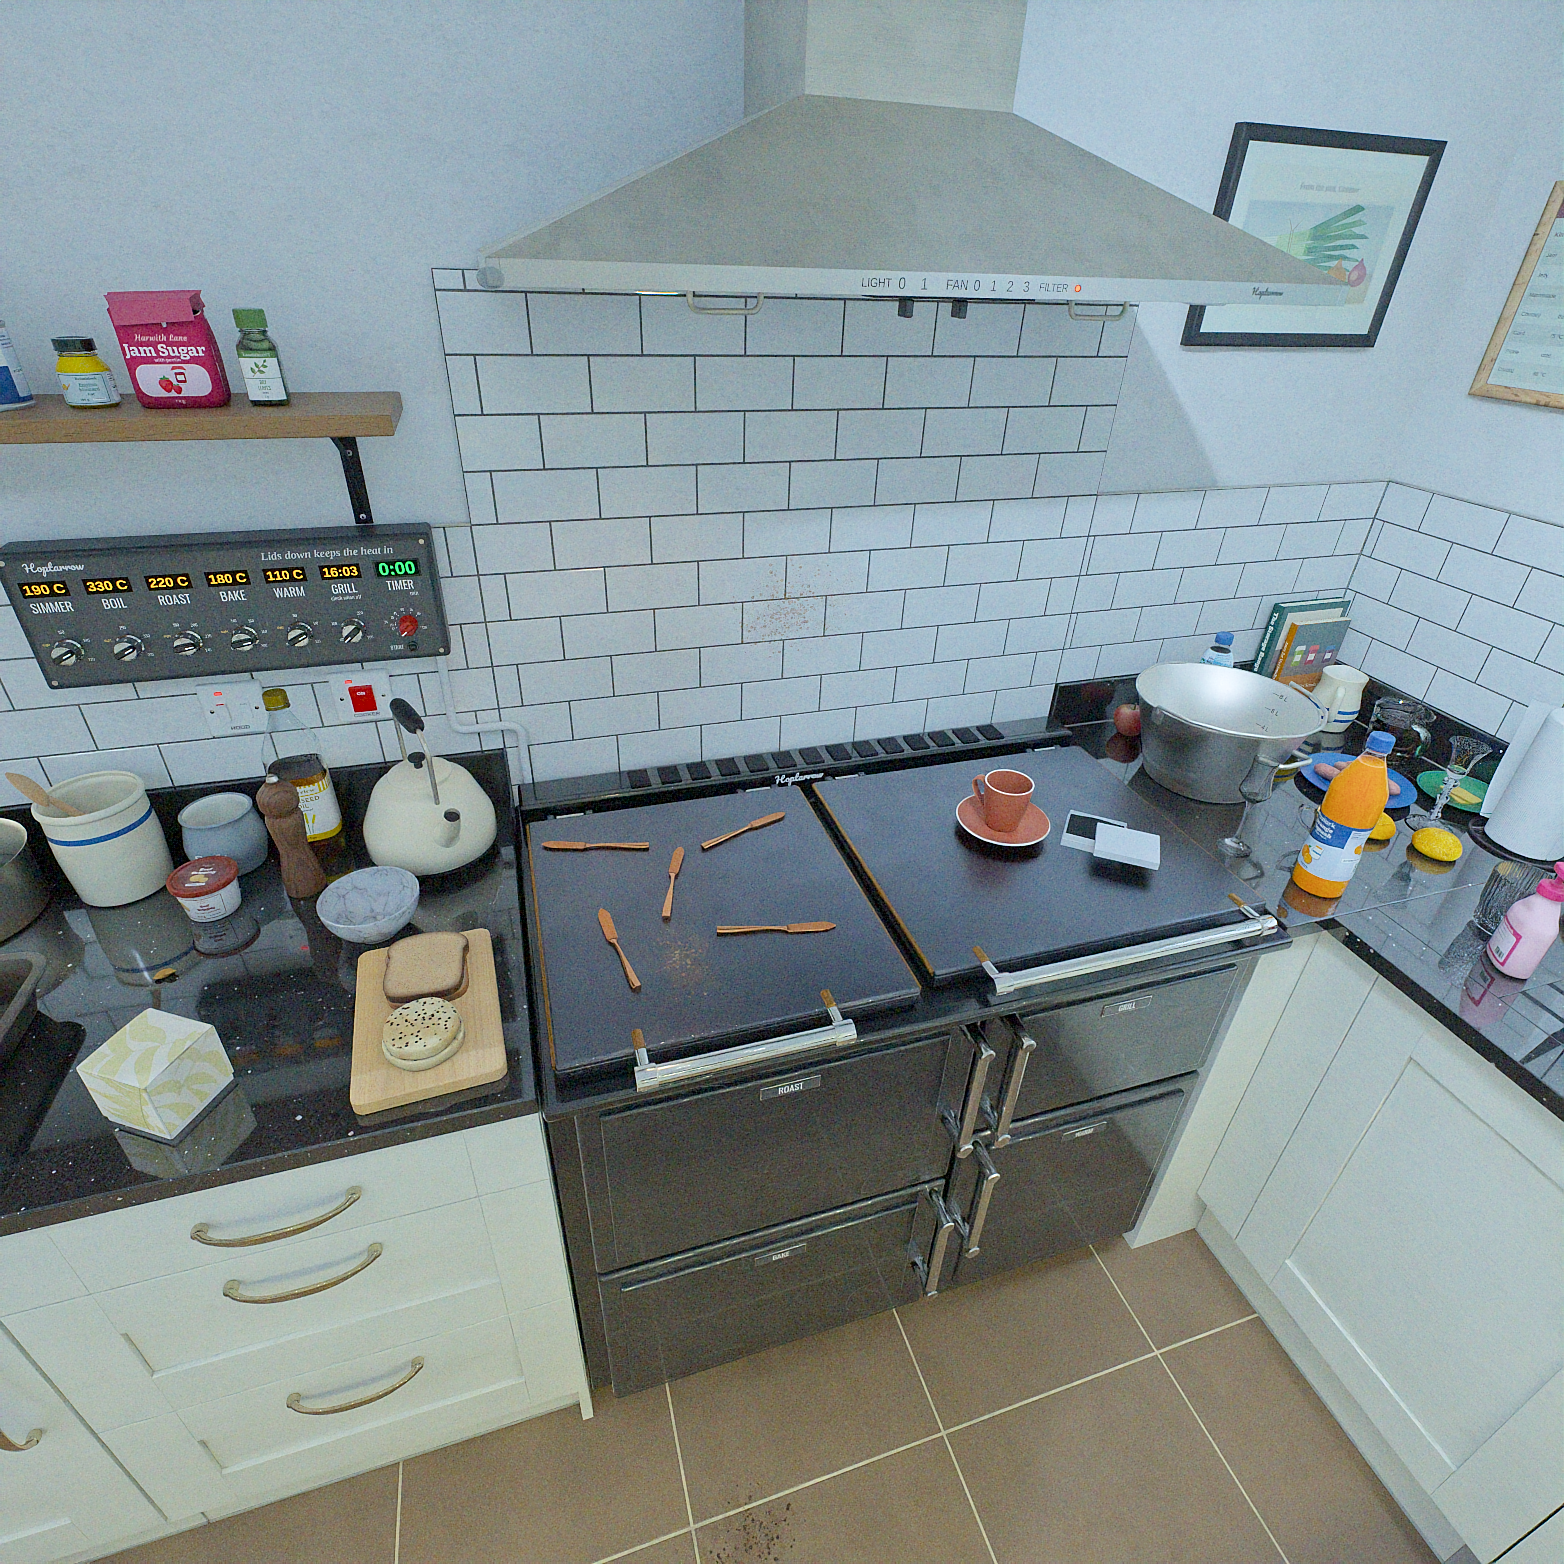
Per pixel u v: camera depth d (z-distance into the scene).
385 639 1.272
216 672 1.226
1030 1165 1.434
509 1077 1.026
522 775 1.524
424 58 1.017
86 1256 0.948
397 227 1.090
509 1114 1.005
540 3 1.023
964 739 1.681
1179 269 0.958
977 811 1.471
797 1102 1.154
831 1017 1.080
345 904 1.234
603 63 1.069
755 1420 1.516
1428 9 1.335
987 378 1.412
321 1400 1.213
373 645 1.272
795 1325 1.471
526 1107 1.007
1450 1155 1.234
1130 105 1.276
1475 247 1.574
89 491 1.132
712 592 1.457
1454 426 1.656
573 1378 1.387
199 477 1.161
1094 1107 1.417
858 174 0.904
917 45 0.948
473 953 1.173
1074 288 0.920
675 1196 1.179
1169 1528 1.406
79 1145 0.932
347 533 1.199
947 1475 1.457
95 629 1.152
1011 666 1.730
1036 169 0.975
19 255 0.998
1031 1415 1.536
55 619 1.132
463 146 1.069
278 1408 1.192
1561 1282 1.113
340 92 1.010
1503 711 1.630
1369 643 1.869
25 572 1.096
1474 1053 1.174
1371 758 1.289
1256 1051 1.522
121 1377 1.064
